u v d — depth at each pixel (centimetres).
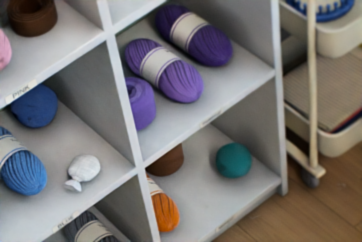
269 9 180.8
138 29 207.0
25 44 157.6
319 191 222.0
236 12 191.6
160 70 188.3
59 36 157.3
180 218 215.5
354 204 217.8
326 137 206.5
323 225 215.7
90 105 182.9
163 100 191.9
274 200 222.7
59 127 192.3
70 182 180.1
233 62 195.2
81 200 179.0
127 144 178.3
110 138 184.3
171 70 187.2
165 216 209.0
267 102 202.6
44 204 180.0
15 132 193.7
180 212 216.6
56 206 179.2
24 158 178.9
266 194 221.8
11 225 178.2
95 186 180.6
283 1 201.5
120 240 214.6
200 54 192.1
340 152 210.0
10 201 182.1
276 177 218.0
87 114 187.5
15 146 181.7
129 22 158.4
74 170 180.8
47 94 188.5
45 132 192.1
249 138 219.6
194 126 186.0
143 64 191.3
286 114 215.7
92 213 214.0
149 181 215.8
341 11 194.1
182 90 185.5
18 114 188.7
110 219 217.1
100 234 207.8
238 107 215.1
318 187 222.8
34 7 160.9
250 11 186.9
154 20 208.0
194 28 193.6
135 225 203.8
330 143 207.5
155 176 224.7
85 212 213.3
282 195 222.6
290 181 225.4
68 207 178.5
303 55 232.4
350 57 225.0
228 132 227.0
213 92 190.8
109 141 185.9
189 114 188.1
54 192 181.5
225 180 220.1
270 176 218.5
